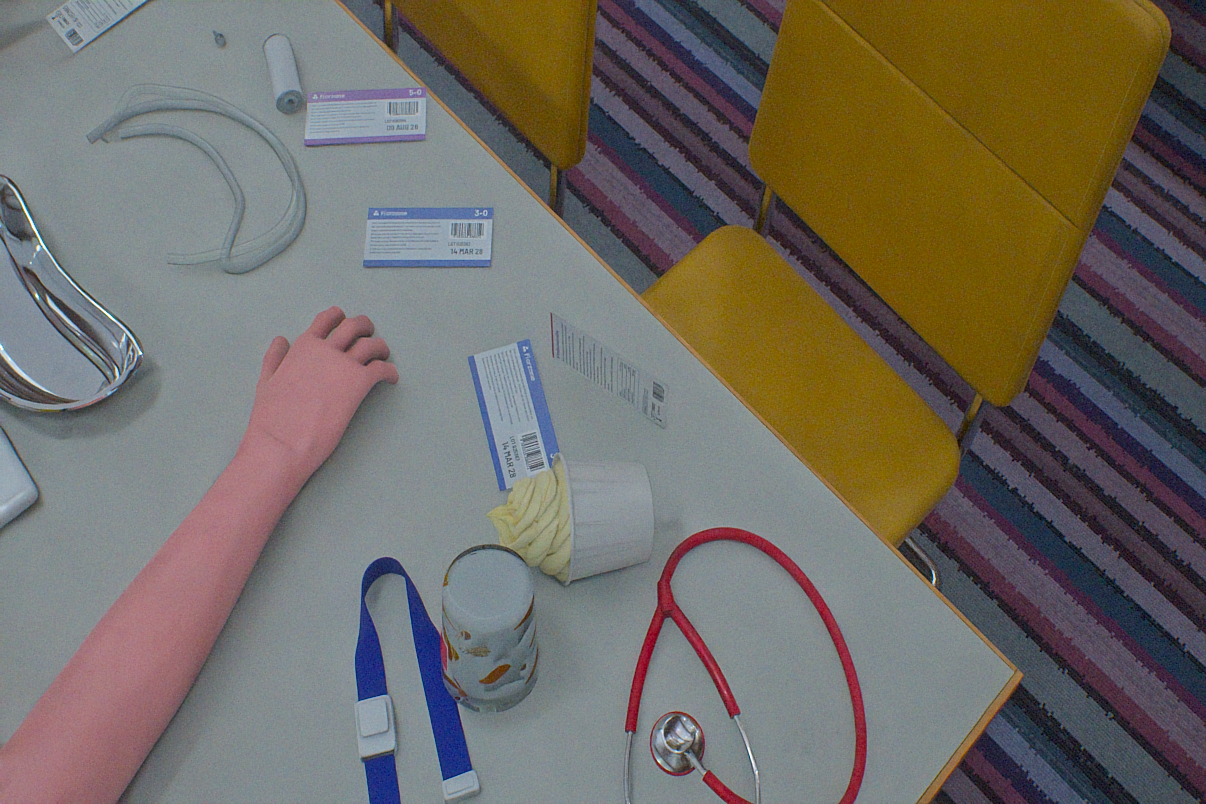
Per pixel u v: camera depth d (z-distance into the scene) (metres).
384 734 1.089
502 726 1.107
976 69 1.324
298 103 1.401
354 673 1.128
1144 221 2.284
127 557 1.177
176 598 1.081
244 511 1.128
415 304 1.298
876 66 1.425
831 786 1.084
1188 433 2.096
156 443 1.228
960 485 2.055
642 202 2.304
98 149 1.387
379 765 1.086
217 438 1.231
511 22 1.593
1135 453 2.080
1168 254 2.252
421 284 1.309
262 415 1.176
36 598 1.159
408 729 1.106
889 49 1.401
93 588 1.163
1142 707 1.894
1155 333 2.181
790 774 1.088
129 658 1.052
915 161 1.437
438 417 1.241
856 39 1.431
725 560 1.175
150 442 1.229
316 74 1.433
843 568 1.171
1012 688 1.121
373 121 1.399
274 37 1.419
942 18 1.331
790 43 1.510
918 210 1.463
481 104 2.405
